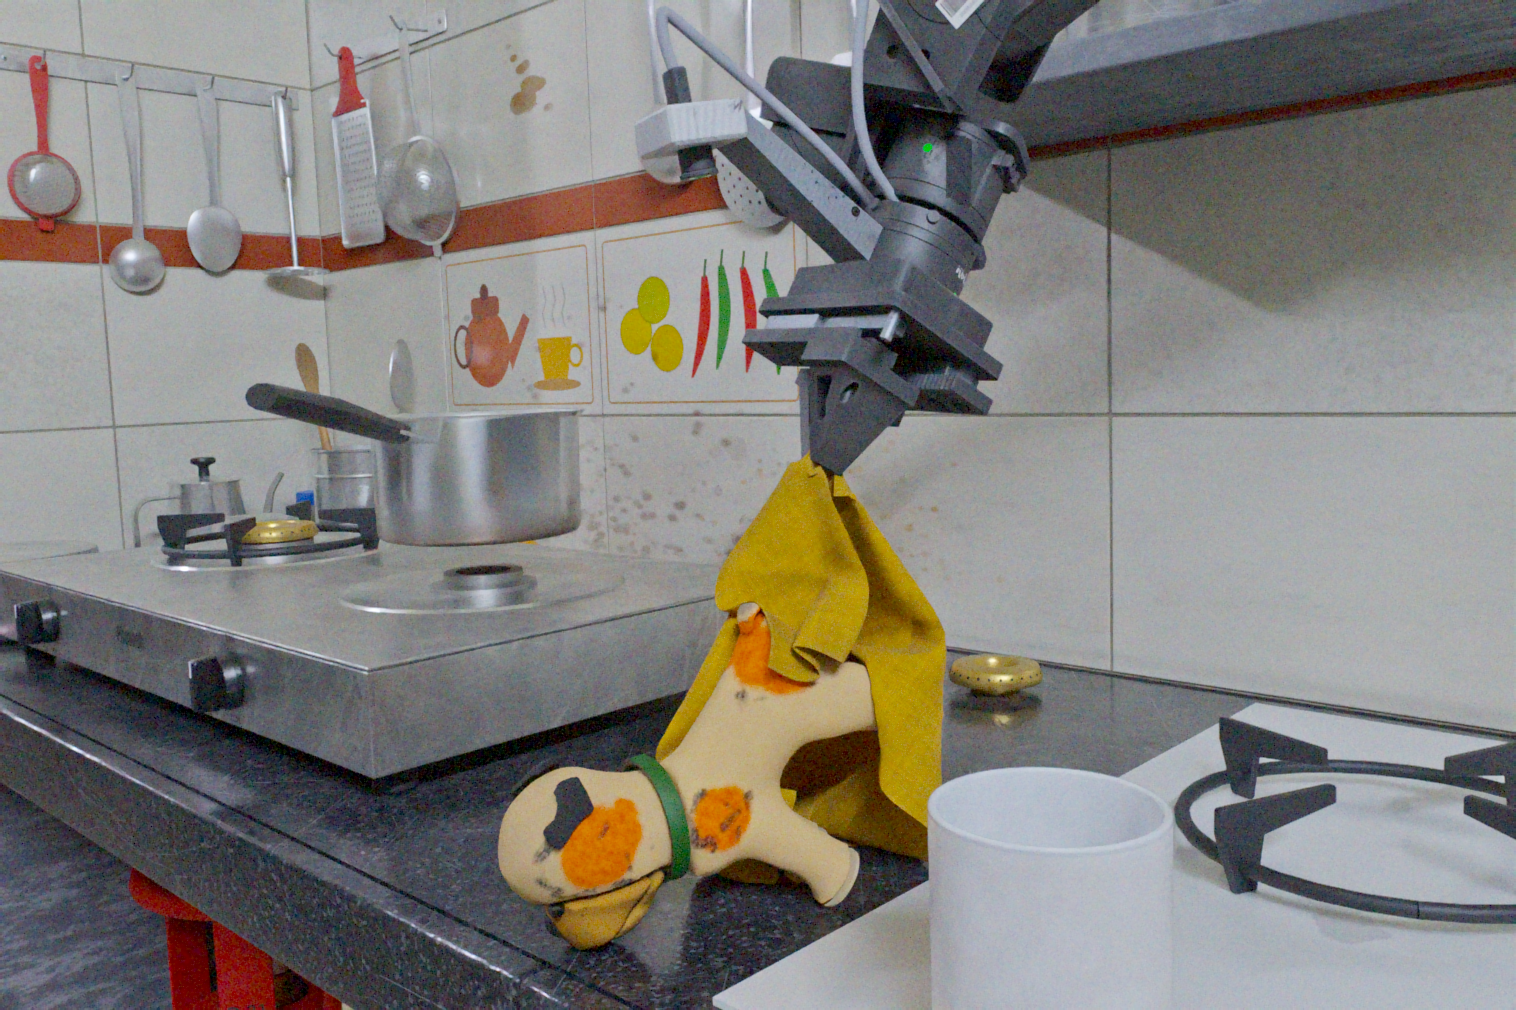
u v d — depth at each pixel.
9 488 1.462
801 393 0.586
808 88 0.586
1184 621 0.915
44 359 1.484
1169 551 0.918
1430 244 0.780
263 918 0.660
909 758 0.547
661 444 1.289
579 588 0.925
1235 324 0.869
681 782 0.526
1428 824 0.624
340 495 1.505
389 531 0.894
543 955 0.520
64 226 1.493
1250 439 0.869
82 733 0.885
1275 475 0.859
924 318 0.522
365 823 0.684
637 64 1.261
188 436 1.610
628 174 1.288
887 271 0.534
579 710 0.802
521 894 0.503
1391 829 0.619
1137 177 0.908
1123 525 0.941
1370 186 0.801
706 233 1.215
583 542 1.393
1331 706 0.850
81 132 1.502
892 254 0.554
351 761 0.713
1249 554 0.877
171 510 1.499
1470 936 0.503
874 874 0.592
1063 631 0.985
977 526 1.032
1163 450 0.914
